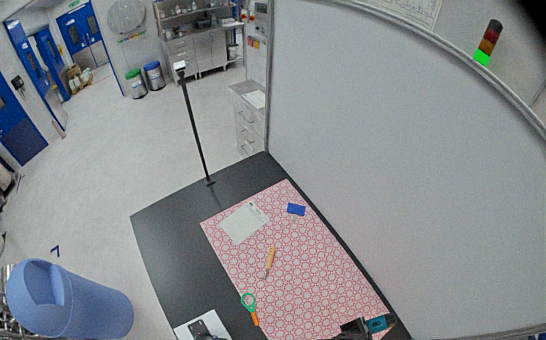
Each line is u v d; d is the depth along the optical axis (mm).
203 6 2540
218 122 2618
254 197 1144
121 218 1924
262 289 902
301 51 636
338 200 910
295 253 985
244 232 1042
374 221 749
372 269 876
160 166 2257
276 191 1162
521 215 207
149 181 2153
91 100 3364
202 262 967
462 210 380
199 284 913
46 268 821
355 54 466
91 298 1005
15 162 2312
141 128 2644
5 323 718
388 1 650
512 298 235
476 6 273
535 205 167
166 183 2132
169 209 1113
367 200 739
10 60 1182
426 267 564
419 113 397
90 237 1808
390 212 652
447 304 493
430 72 308
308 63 646
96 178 2209
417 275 616
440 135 369
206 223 1069
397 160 537
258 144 1615
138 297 1539
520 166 188
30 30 1504
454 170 369
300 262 962
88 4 2839
